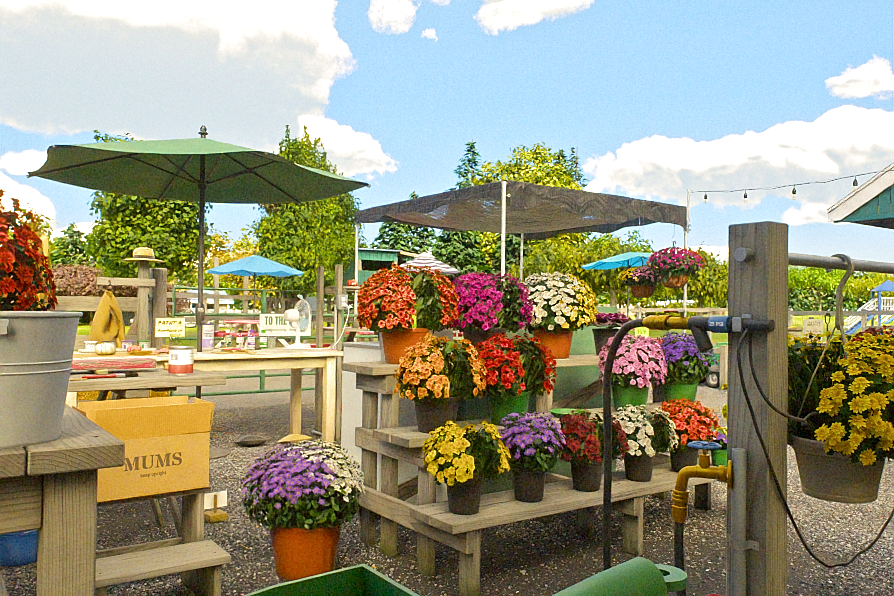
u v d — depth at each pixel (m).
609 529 1.702
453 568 3.071
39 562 1.102
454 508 2.773
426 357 2.963
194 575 2.748
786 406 1.449
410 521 2.994
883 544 3.460
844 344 1.633
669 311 1.515
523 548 3.342
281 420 7.062
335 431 5.954
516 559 3.193
